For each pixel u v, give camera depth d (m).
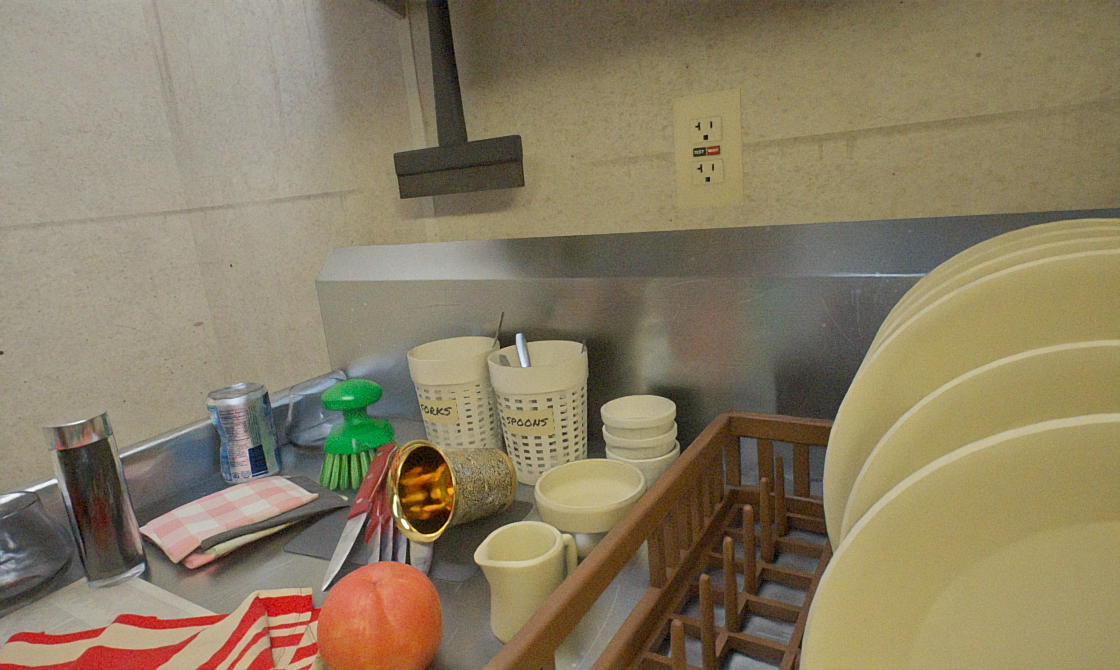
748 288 0.661
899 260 0.594
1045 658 0.232
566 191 0.800
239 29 1.038
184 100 1.158
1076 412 0.298
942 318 0.350
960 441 0.318
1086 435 0.219
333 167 1.002
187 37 1.111
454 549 0.610
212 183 1.173
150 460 0.781
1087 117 0.532
